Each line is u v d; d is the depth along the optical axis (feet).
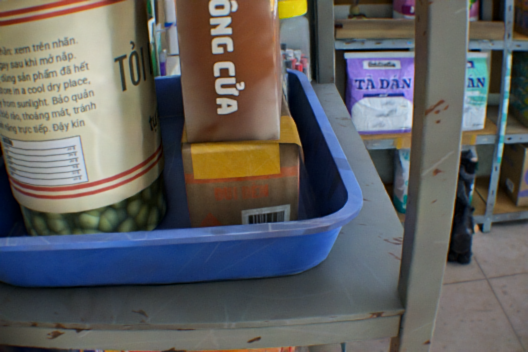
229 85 0.938
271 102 0.950
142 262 0.950
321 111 1.385
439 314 6.365
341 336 0.940
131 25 0.965
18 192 1.038
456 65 0.722
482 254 7.414
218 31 0.896
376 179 1.359
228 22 0.888
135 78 1.005
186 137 1.015
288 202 1.036
